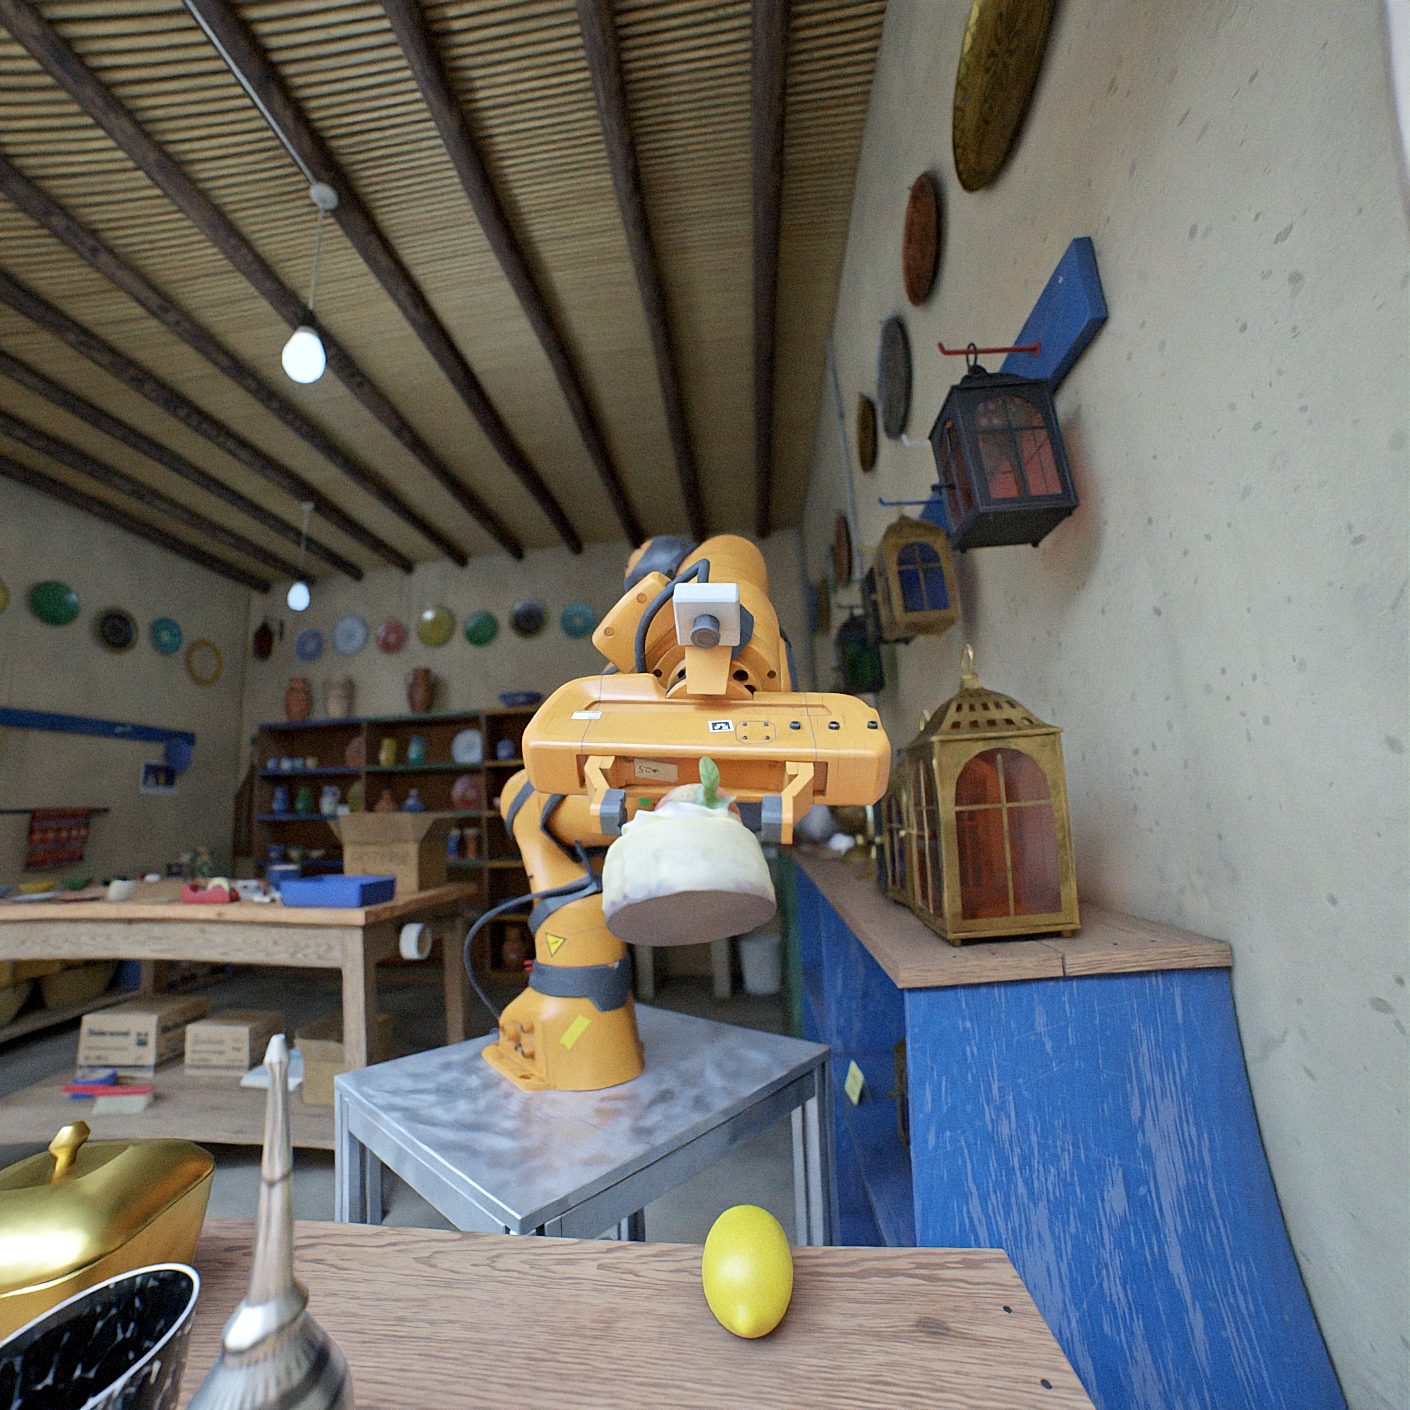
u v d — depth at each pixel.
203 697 4.480
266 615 4.965
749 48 1.517
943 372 1.319
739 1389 0.304
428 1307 0.361
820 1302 0.354
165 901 1.778
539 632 4.609
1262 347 0.514
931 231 1.250
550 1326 0.345
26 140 1.691
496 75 1.554
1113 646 0.779
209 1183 0.383
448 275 2.190
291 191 1.825
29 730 3.256
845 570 2.796
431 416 3.041
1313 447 0.475
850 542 2.675
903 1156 0.962
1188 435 0.605
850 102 1.646
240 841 4.620
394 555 4.563
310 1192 1.688
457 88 1.572
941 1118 0.600
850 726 0.358
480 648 4.682
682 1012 3.367
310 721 4.389
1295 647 0.501
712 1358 0.321
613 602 4.615
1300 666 0.498
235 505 3.560
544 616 4.632
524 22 1.448
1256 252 0.516
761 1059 0.773
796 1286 0.367
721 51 1.519
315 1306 0.366
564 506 4.112
